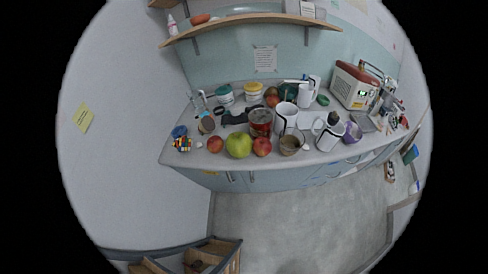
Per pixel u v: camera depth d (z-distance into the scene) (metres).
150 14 0.179
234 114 0.565
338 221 0.577
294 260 0.427
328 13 0.243
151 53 0.326
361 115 0.402
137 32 0.179
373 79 0.259
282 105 0.400
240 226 0.808
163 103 0.488
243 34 0.476
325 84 0.652
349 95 0.418
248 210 0.922
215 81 0.732
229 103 0.607
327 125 0.279
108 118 0.169
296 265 0.370
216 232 0.767
